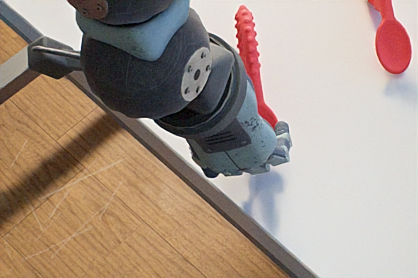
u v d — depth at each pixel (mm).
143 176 1637
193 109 528
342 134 736
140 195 1617
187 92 473
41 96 1722
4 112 1703
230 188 710
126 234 1578
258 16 798
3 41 1788
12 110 1706
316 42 784
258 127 597
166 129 550
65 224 1586
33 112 1704
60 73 564
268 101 752
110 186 1626
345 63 773
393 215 700
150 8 422
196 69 475
